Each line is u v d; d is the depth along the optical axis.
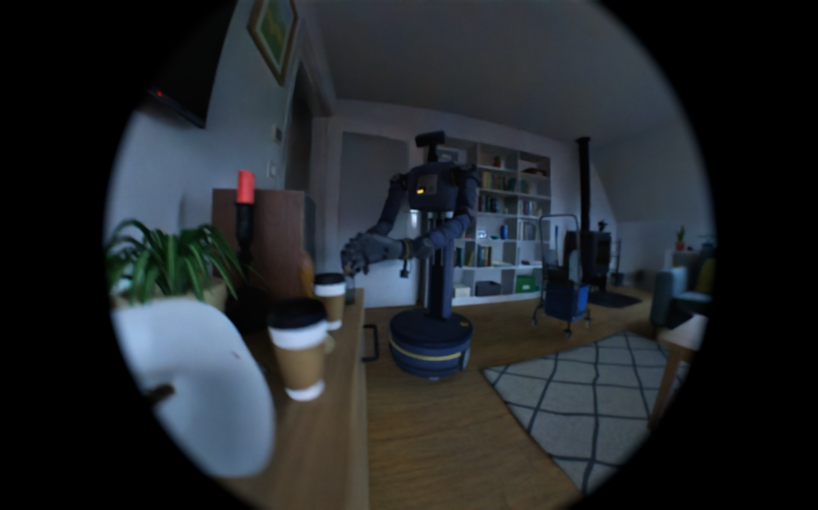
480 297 2.352
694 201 1.905
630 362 0.992
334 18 1.169
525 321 1.811
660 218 2.484
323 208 1.980
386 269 2.149
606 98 1.715
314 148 1.915
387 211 1.106
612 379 0.882
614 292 2.618
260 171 0.764
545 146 2.824
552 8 0.965
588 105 1.907
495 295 2.402
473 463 0.567
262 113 0.718
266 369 0.207
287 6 0.687
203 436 0.109
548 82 1.700
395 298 2.189
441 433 0.704
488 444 0.640
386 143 2.089
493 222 2.651
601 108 1.899
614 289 2.802
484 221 2.622
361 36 1.353
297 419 0.168
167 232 0.351
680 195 2.050
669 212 2.308
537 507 0.391
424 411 0.823
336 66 1.675
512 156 2.475
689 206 1.997
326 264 1.975
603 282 2.620
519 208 2.436
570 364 1.083
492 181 2.342
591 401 0.763
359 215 2.056
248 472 0.105
